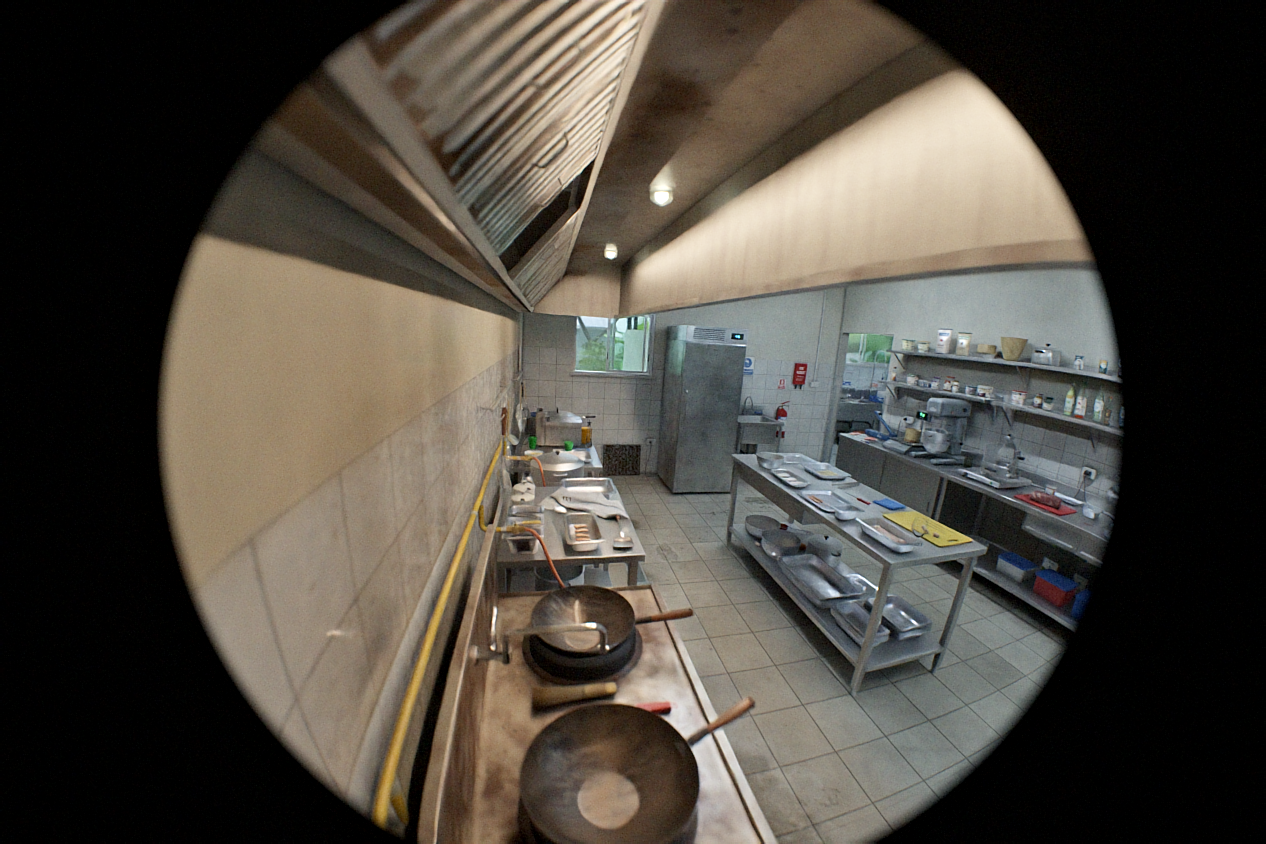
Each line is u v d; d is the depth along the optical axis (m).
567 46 0.449
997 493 2.898
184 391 0.253
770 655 2.387
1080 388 2.759
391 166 0.607
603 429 5.298
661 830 0.769
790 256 1.184
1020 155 0.518
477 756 0.977
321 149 0.312
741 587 3.089
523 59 0.388
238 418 0.326
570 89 0.557
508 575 3.042
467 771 0.837
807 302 5.532
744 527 3.658
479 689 1.093
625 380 5.223
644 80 0.782
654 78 0.773
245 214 0.306
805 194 1.103
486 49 0.326
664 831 0.761
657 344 5.213
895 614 2.403
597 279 3.907
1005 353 3.248
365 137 0.499
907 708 1.964
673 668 1.354
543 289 3.055
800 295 5.488
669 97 0.842
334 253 0.490
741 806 0.890
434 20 0.241
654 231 2.550
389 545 0.719
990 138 0.567
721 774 0.979
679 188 1.760
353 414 0.574
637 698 1.221
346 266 0.527
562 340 4.954
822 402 5.911
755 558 3.186
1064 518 2.408
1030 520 2.638
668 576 3.182
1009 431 3.400
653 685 1.276
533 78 0.452
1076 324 2.766
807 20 0.683
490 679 1.243
